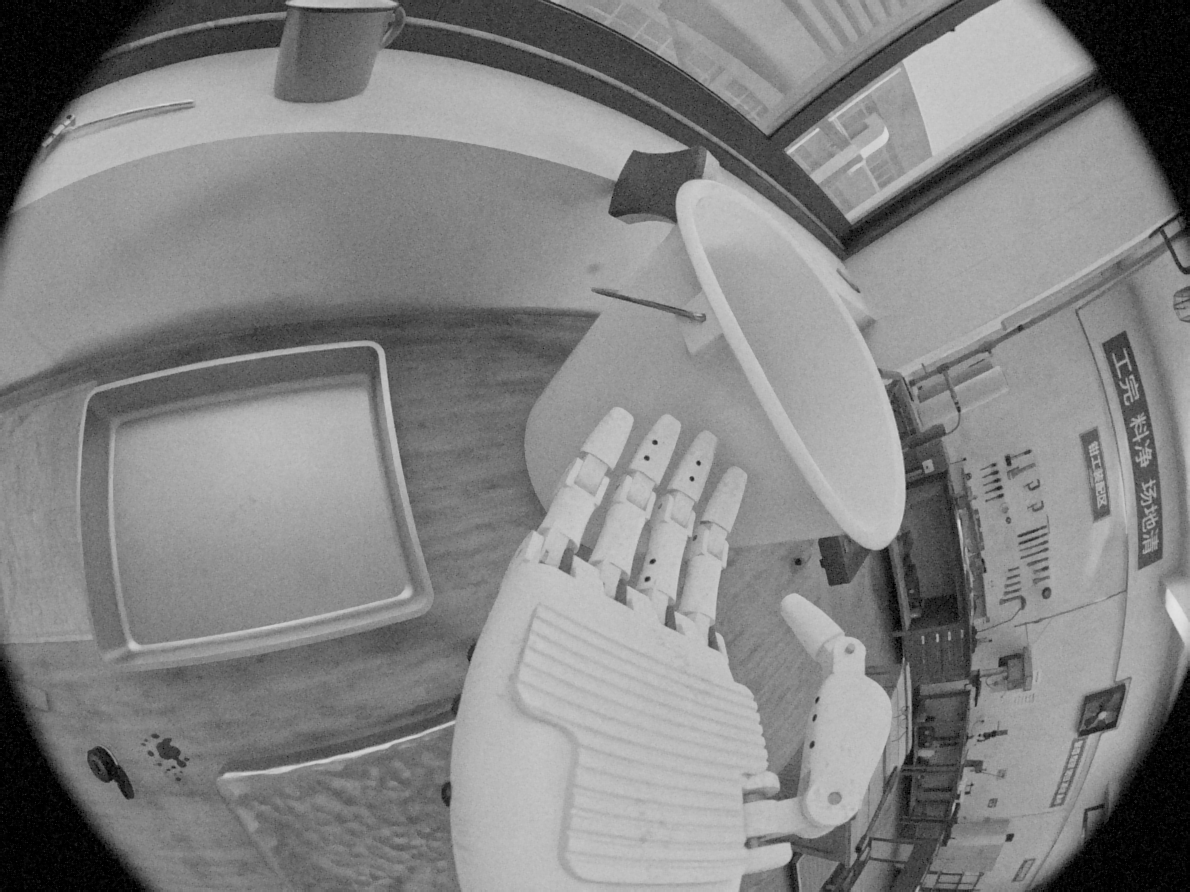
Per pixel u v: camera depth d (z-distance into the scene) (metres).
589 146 0.291
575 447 0.276
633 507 0.135
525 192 0.272
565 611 0.078
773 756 0.408
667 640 0.096
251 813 0.100
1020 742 1.421
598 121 0.334
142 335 0.170
